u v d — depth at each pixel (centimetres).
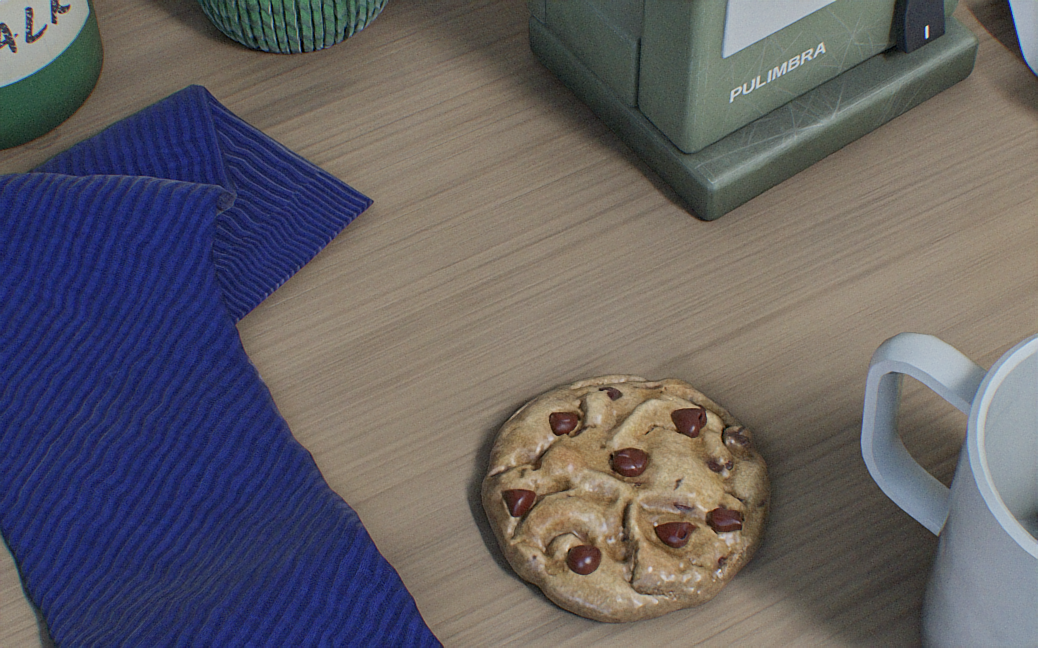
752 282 62.2
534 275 62.4
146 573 55.2
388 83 67.6
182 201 60.9
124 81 67.8
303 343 60.9
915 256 62.8
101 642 52.8
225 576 54.2
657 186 64.6
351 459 58.3
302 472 57.4
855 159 65.3
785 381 59.8
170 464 57.5
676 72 60.2
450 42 68.8
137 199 60.8
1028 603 46.7
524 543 55.3
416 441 58.6
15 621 55.0
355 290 62.1
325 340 60.9
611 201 64.2
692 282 62.2
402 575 55.9
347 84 67.6
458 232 63.5
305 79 67.8
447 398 59.6
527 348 60.7
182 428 58.2
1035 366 49.7
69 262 60.9
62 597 54.9
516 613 55.1
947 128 66.2
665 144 63.2
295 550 54.6
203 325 60.0
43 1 62.3
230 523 56.3
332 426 59.0
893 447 54.0
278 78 67.8
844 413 59.1
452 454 58.4
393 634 52.7
